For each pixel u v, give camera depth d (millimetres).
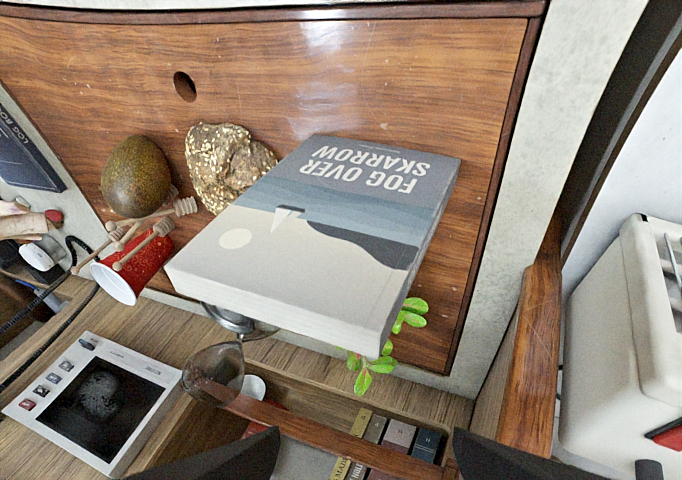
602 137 277
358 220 220
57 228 609
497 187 282
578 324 267
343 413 616
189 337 640
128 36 299
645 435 183
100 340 616
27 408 527
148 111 353
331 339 186
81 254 692
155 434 522
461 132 259
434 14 210
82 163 463
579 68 203
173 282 207
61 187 515
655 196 236
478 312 395
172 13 271
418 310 378
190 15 265
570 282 317
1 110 437
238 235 213
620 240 243
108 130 396
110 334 660
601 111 304
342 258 198
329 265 195
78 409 524
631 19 183
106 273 488
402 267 193
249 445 133
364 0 218
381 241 207
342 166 265
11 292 838
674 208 237
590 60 199
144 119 363
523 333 273
